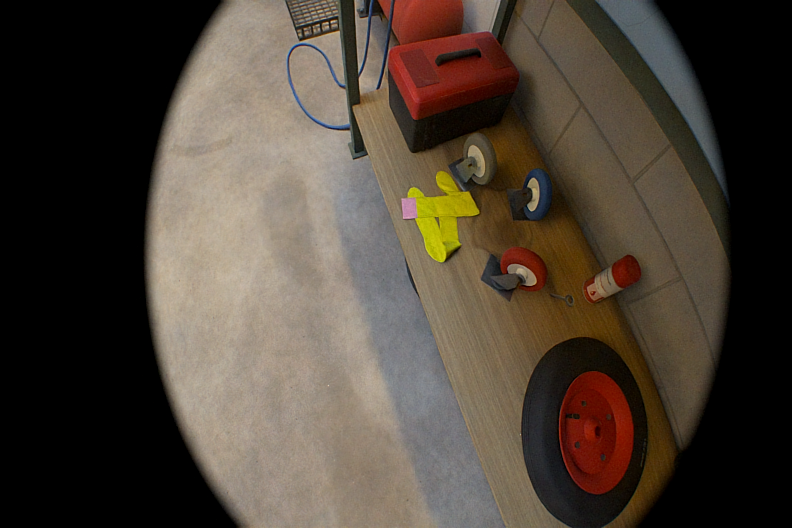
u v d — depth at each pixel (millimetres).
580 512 518
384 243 957
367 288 892
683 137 103
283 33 1226
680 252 622
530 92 957
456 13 986
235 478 632
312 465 693
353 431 745
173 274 768
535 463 556
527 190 774
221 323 760
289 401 735
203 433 647
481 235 801
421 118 740
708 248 547
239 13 1237
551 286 790
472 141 743
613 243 815
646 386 741
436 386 832
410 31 975
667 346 713
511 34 950
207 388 691
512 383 673
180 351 701
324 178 997
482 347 690
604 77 688
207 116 988
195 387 682
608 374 647
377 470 723
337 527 653
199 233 832
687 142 101
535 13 824
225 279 805
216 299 779
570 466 558
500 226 825
